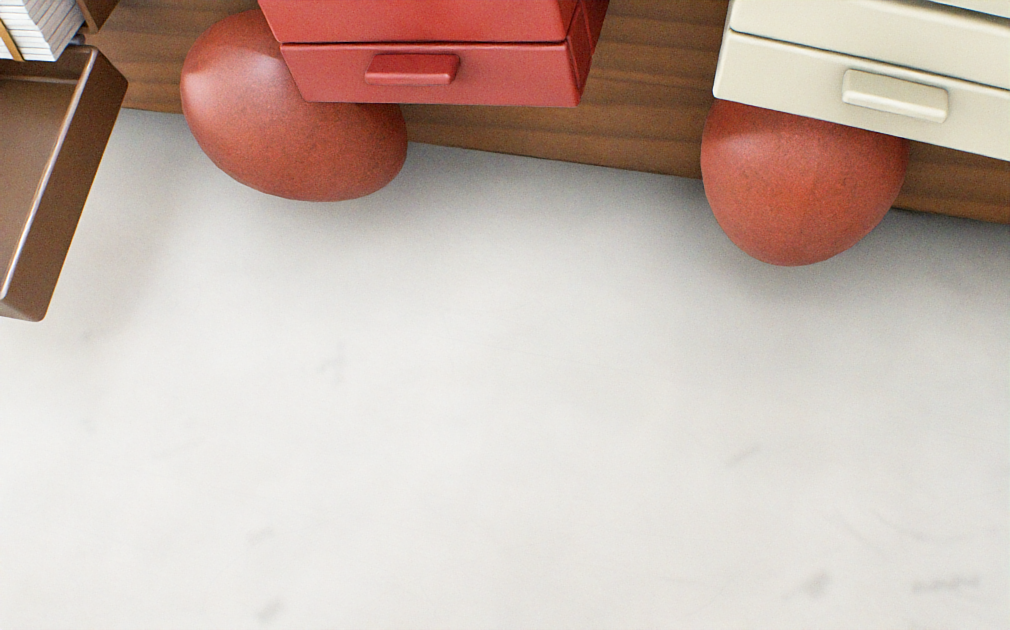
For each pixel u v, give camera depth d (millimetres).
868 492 306
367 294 364
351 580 305
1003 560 290
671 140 346
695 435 322
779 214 275
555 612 294
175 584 308
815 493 307
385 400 339
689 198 377
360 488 322
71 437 341
